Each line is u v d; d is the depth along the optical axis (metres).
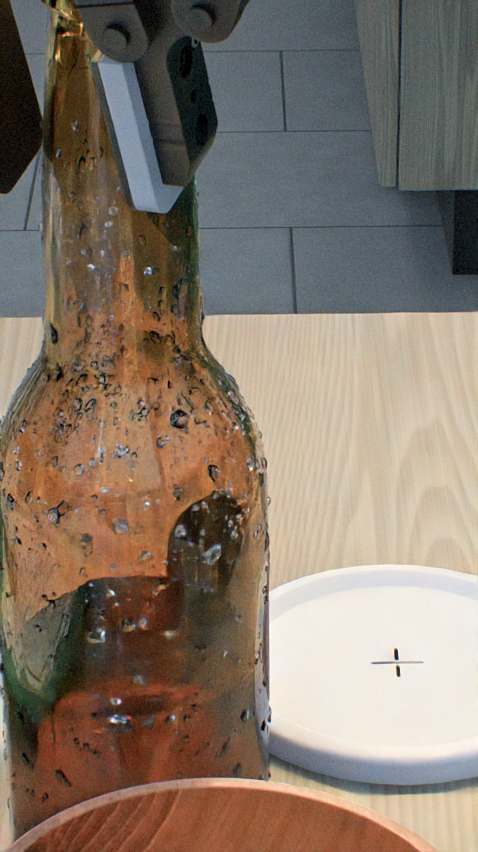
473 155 2.635
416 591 0.687
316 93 3.209
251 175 2.964
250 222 2.839
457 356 0.827
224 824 0.523
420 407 0.795
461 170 2.643
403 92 2.602
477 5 2.558
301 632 0.669
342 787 0.615
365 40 2.910
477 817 0.604
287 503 0.741
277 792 0.517
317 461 0.764
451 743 0.618
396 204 2.880
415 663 0.664
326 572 0.692
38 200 2.905
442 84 2.598
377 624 0.672
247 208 2.875
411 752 0.615
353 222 2.835
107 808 0.514
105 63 0.460
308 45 3.374
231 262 2.741
